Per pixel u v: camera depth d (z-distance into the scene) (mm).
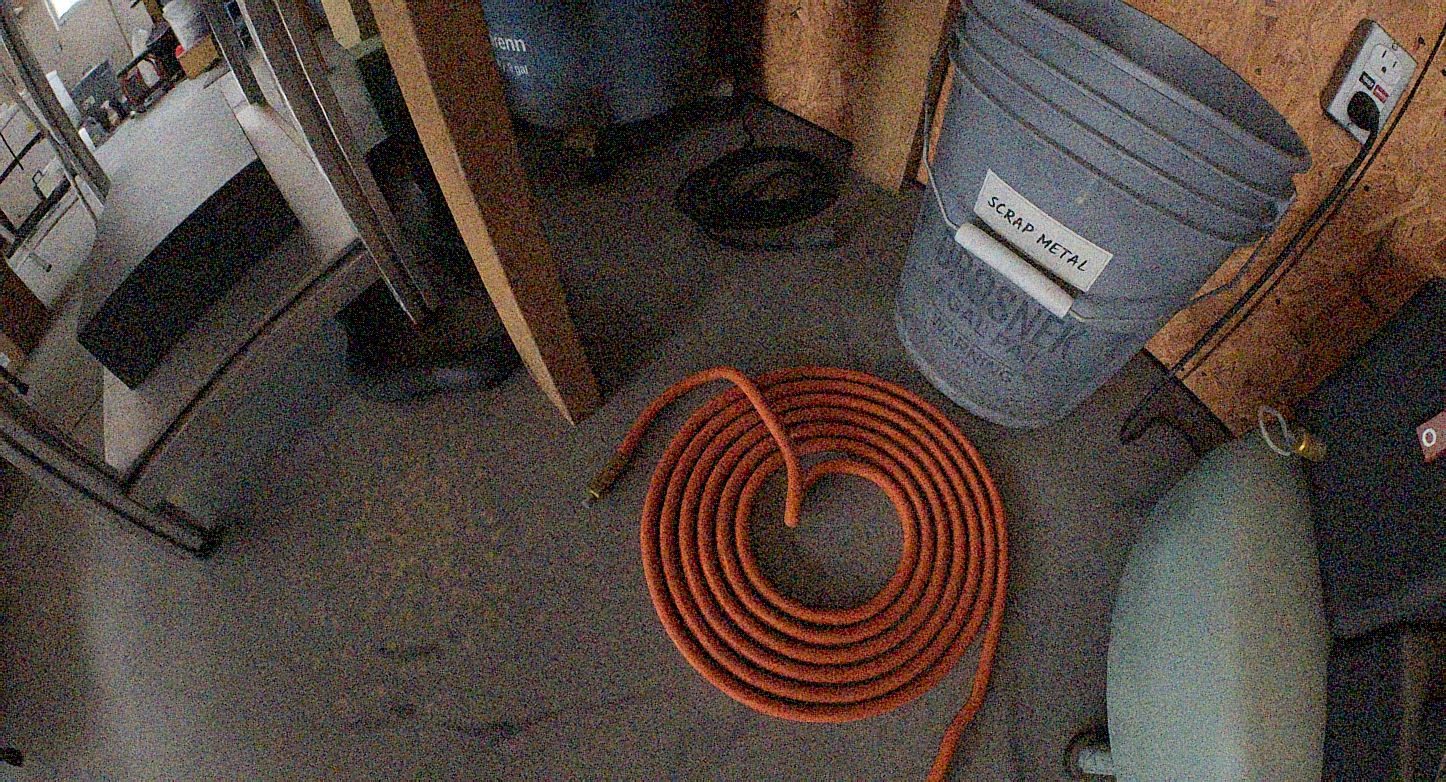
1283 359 367
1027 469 461
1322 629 150
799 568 418
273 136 591
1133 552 319
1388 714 74
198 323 374
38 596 302
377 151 723
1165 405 500
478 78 209
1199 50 271
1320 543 165
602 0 470
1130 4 310
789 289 576
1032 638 377
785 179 686
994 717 345
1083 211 267
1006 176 302
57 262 821
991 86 277
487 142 239
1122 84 195
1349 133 180
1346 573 136
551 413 493
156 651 323
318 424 484
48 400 500
